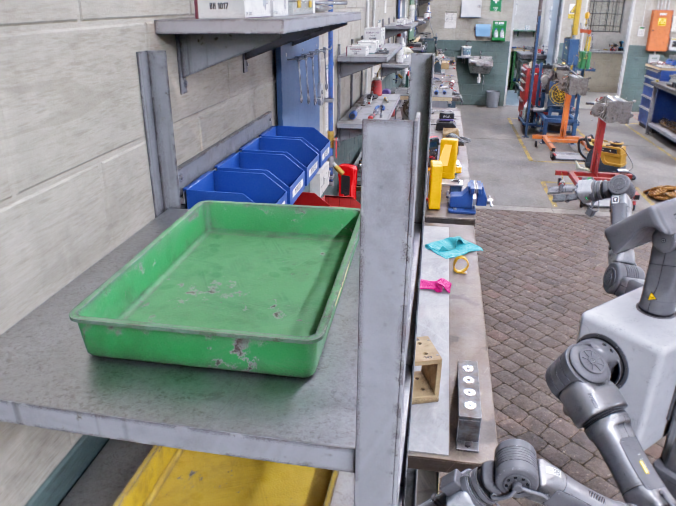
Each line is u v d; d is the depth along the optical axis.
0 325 0.713
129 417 0.556
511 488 0.927
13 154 0.715
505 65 10.995
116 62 0.930
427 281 2.087
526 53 12.042
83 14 0.832
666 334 1.146
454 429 1.376
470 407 1.329
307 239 0.970
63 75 0.800
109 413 0.561
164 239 0.843
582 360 1.131
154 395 0.588
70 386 0.601
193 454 0.929
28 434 0.778
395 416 0.492
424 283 2.075
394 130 0.400
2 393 0.588
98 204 0.912
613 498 2.318
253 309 0.750
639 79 10.655
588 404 1.094
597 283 4.137
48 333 0.697
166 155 1.087
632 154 7.727
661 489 1.007
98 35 0.874
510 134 8.840
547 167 7.067
